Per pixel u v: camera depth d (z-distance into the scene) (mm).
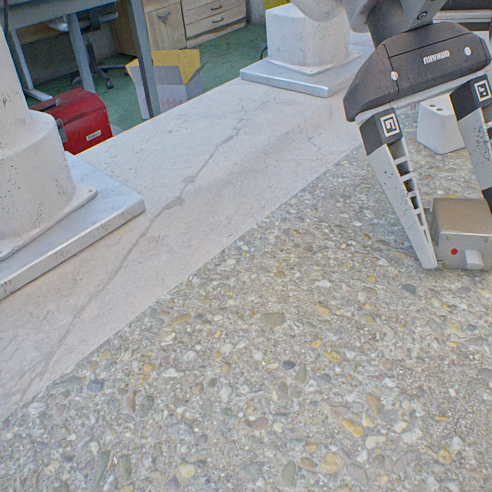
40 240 435
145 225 464
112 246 441
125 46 4231
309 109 657
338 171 502
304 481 242
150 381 306
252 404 283
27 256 416
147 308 364
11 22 1312
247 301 356
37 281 411
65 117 1765
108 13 3424
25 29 3597
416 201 341
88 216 460
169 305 363
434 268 361
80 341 345
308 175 505
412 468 241
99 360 326
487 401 265
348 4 362
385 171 346
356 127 589
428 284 347
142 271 404
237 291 367
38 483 258
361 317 329
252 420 274
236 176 523
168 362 318
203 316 349
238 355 315
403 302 336
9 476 264
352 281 360
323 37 715
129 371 315
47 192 441
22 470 266
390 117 337
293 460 252
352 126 593
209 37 4426
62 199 460
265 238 419
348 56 765
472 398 268
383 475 240
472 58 353
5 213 419
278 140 586
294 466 249
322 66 736
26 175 419
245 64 3629
